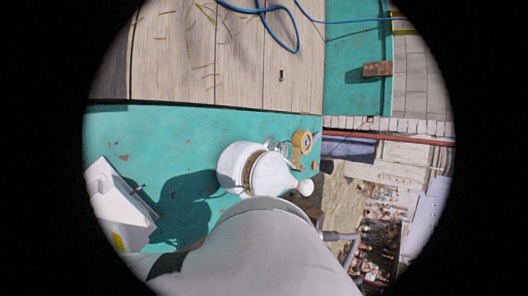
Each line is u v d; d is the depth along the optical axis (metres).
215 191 0.448
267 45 0.538
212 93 0.406
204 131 0.403
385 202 10.753
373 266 6.203
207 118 0.405
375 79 0.760
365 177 4.354
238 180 0.384
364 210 11.308
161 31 0.293
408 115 1.519
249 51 0.482
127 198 0.226
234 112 0.468
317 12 0.802
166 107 0.328
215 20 0.382
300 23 0.682
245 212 0.086
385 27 0.683
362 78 0.799
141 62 0.277
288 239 0.058
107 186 0.212
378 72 0.713
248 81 0.494
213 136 0.425
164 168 0.338
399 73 1.524
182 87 0.347
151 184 0.320
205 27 0.365
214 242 0.064
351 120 1.901
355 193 7.115
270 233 0.062
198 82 0.374
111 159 0.259
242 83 0.477
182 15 0.318
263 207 0.090
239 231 0.066
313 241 0.062
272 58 0.565
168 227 0.353
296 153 0.713
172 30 0.310
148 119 0.304
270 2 0.521
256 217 0.077
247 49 0.475
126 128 0.275
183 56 0.338
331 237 0.127
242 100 0.485
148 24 0.271
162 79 0.312
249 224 0.071
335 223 4.892
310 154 0.906
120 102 0.321
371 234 11.505
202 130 0.399
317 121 0.929
